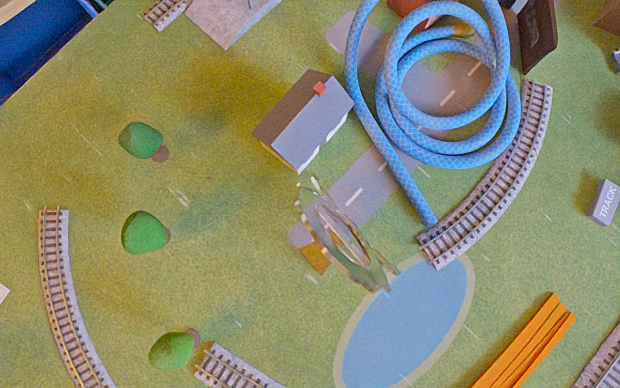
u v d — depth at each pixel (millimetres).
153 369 364
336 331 371
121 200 400
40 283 381
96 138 416
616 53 430
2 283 381
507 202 393
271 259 386
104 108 423
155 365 301
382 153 399
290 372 363
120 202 400
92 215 397
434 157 393
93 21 449
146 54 437
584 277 379
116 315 375
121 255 388
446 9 373
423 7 370
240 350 368
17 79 1203
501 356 358
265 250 388
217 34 436
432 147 397
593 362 358
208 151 411
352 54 406
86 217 397
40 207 399
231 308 376
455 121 402
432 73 429
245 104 423
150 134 354
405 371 362
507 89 413
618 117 418
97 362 362
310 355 366
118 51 439
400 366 363
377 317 373
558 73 430
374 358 365
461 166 394
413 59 419
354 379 361
